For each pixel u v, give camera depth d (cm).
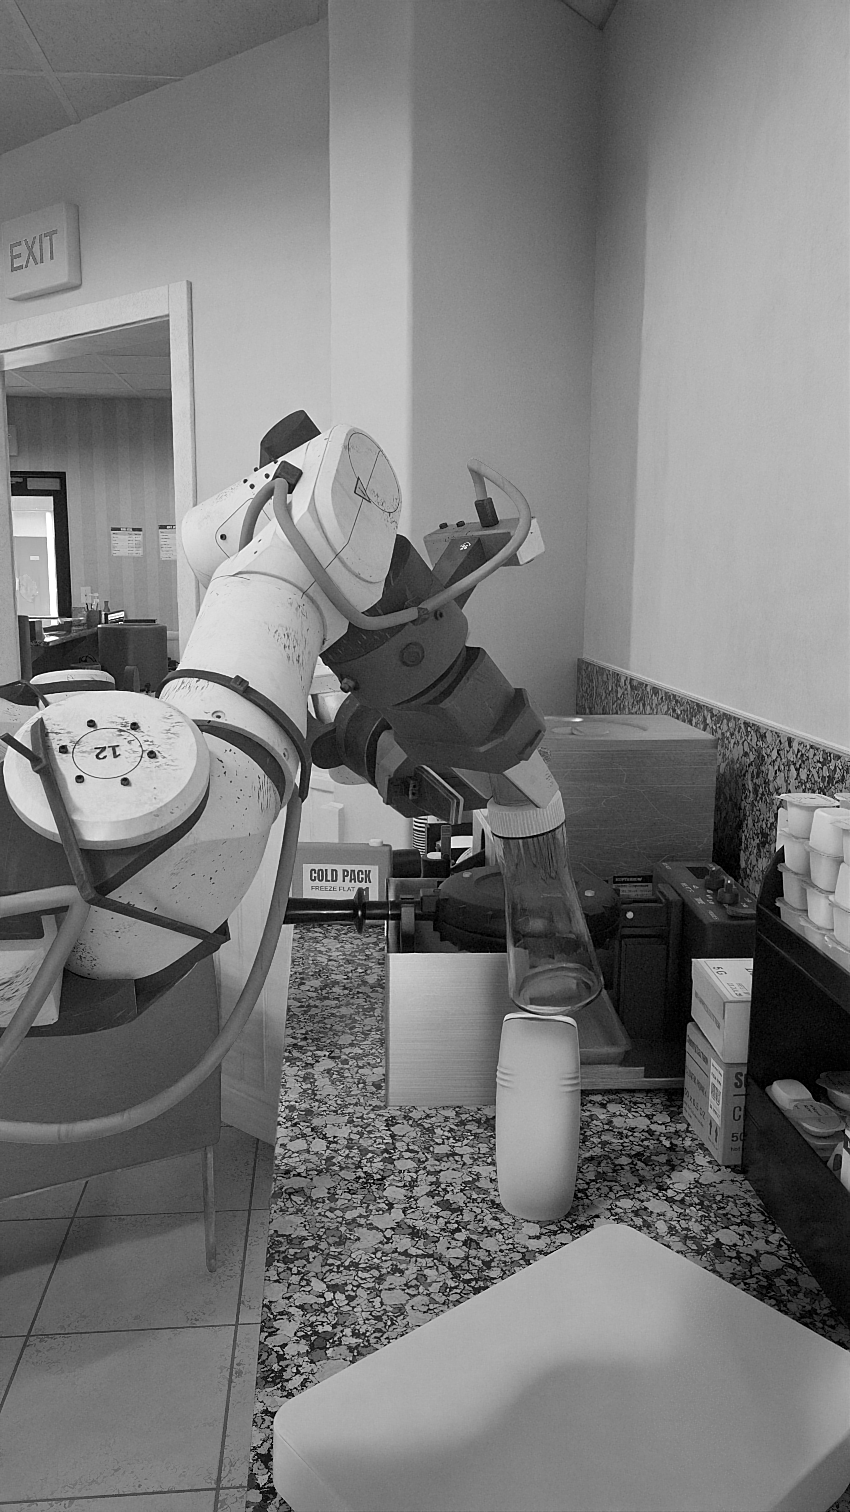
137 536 793.3
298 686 53.9
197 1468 185.8
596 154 240.3
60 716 44.5
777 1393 72.4
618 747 147.0
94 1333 218.2
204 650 53.0
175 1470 185.3
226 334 263.7
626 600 221.8
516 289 224.3
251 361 259.5
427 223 202.1
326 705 100.2
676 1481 65.4
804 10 138.3
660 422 198.5
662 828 149.5
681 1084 121.5
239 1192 267.3
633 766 147.7
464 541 74.1
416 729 74.3
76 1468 185.6
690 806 149.3
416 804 86.3
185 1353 212.8
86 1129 40.8
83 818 41.3
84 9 230.2
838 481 130.2
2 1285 232.4
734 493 163.1
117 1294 229.8
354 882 177.4
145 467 786.2
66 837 40.5
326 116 235.9
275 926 49.4
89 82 265.2
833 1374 74.1
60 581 804.3
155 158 271.9
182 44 245.4
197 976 223.5
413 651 66.9
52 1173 214.8
